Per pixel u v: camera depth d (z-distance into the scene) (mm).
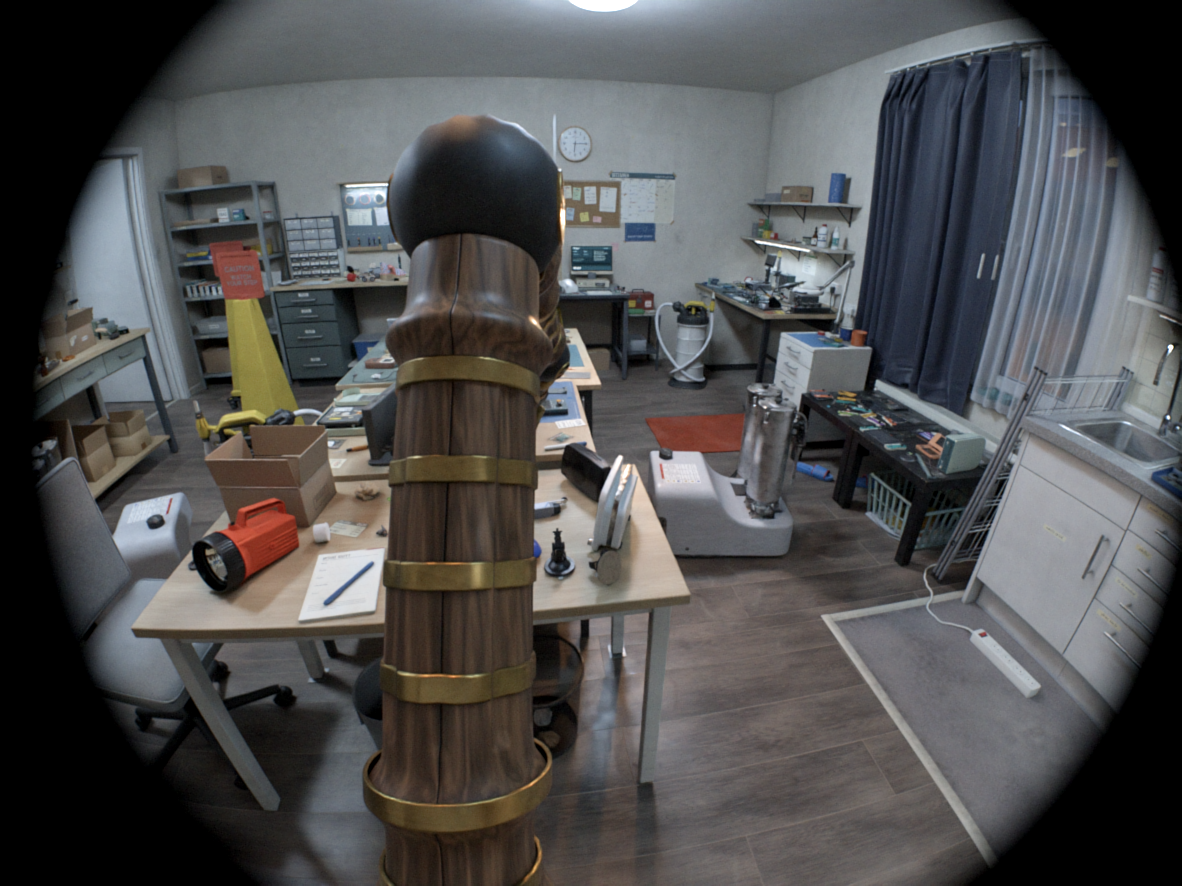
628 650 1811
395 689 263
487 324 292
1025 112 2114
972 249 2421
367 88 3910
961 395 2603
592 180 4507
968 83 2198
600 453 3257
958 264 2515
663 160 4545
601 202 4600
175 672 1080
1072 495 1518
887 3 2172
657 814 1276
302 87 3807
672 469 2320
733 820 1258
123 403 3937
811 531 2504
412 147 316
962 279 2533
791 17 2538
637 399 4182
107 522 2350
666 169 4581
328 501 1318
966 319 2502
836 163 3629
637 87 4259
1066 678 1554
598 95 4239
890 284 3018
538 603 1007
